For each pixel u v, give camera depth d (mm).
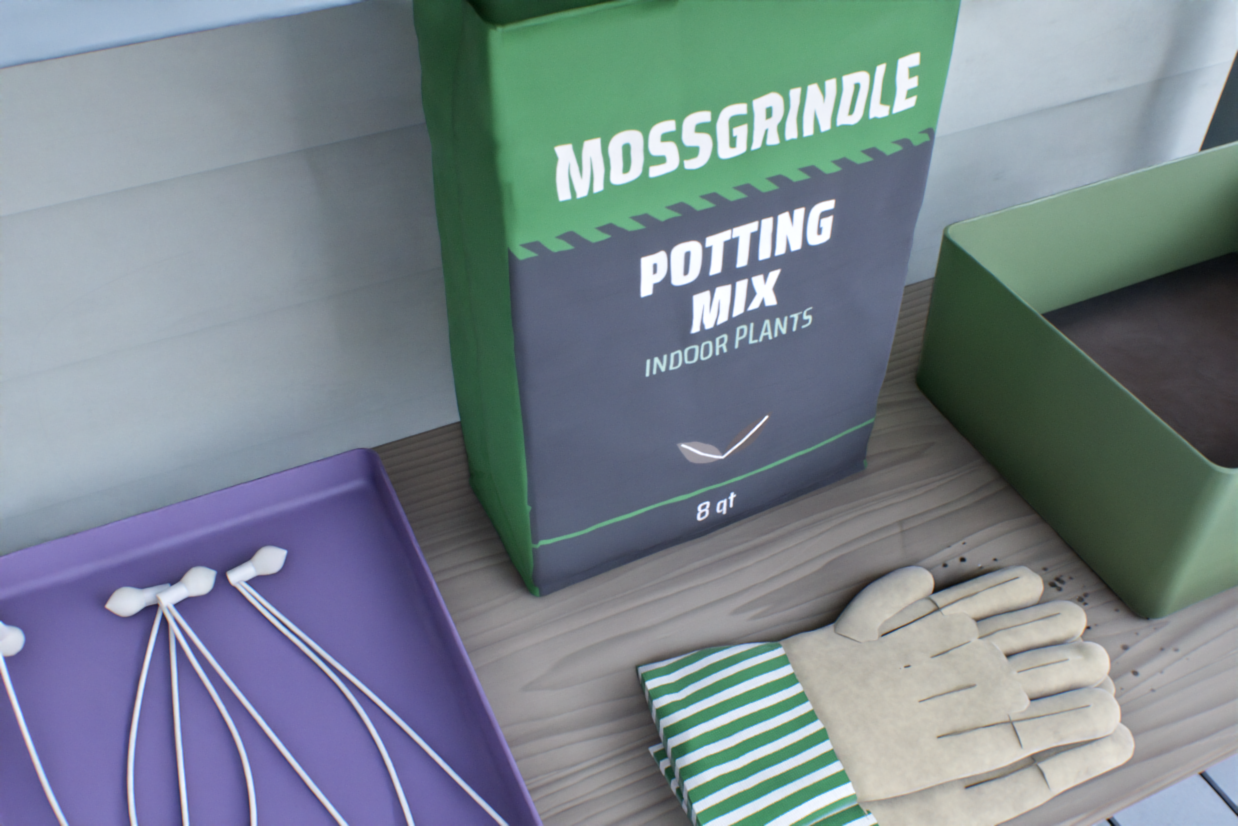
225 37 632
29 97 609
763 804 579
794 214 590
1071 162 988
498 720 641
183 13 175
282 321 762
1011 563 720
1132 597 685
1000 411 748
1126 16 908
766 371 655
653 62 504
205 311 728
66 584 705
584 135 508
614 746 630
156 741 629
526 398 589
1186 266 891
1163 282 875
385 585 704
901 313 896
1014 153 954
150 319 715
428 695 649
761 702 622
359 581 707
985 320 733
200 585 687
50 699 648
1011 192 979
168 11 174
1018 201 989
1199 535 629
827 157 576
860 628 654
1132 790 611
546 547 671
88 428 748
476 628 685
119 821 596
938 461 782
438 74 534
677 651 673
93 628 682
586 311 567
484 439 676
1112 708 616
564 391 597
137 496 801
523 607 696
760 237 589
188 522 725
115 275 690
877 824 592
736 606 696
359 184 721
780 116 547
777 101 541
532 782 614
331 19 650
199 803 603
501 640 679
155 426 768
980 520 745
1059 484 715
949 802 599
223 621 685
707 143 537
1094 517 694
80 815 598
